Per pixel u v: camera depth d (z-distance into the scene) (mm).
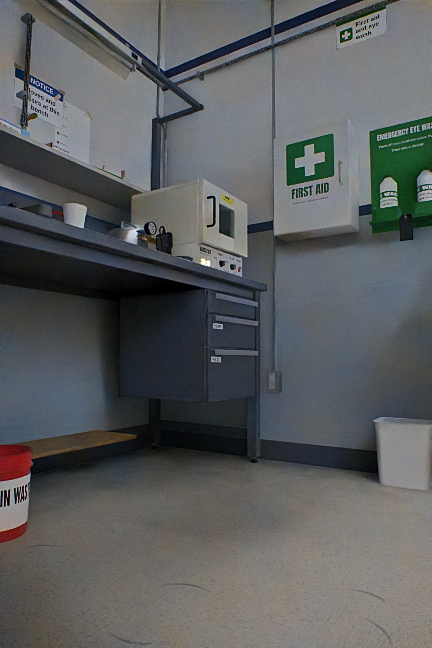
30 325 2054
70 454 2207
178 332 2054
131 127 2654
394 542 1282
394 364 2066
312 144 2190
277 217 2268
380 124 2164
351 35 2266
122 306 2249
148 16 2812
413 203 2056
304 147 2212
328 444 2205
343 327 2202
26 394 2024
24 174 2051
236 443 2472
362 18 2240
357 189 2188
